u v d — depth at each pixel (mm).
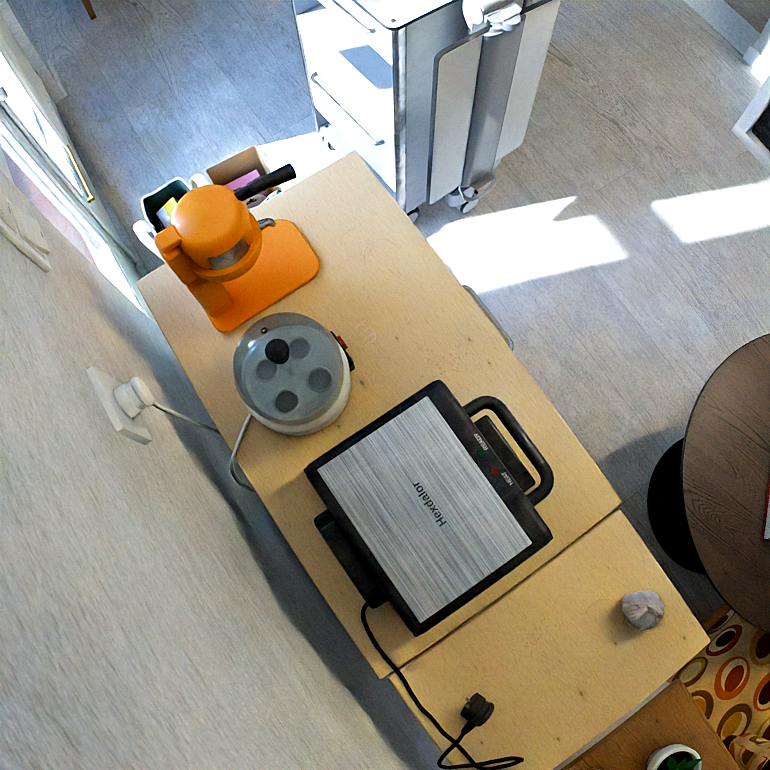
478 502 753
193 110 2071
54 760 213
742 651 1218
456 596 723
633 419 1783
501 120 1468
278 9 2211
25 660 247
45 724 227
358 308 949
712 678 1205
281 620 760
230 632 557
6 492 329
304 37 1506
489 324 944
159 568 496
